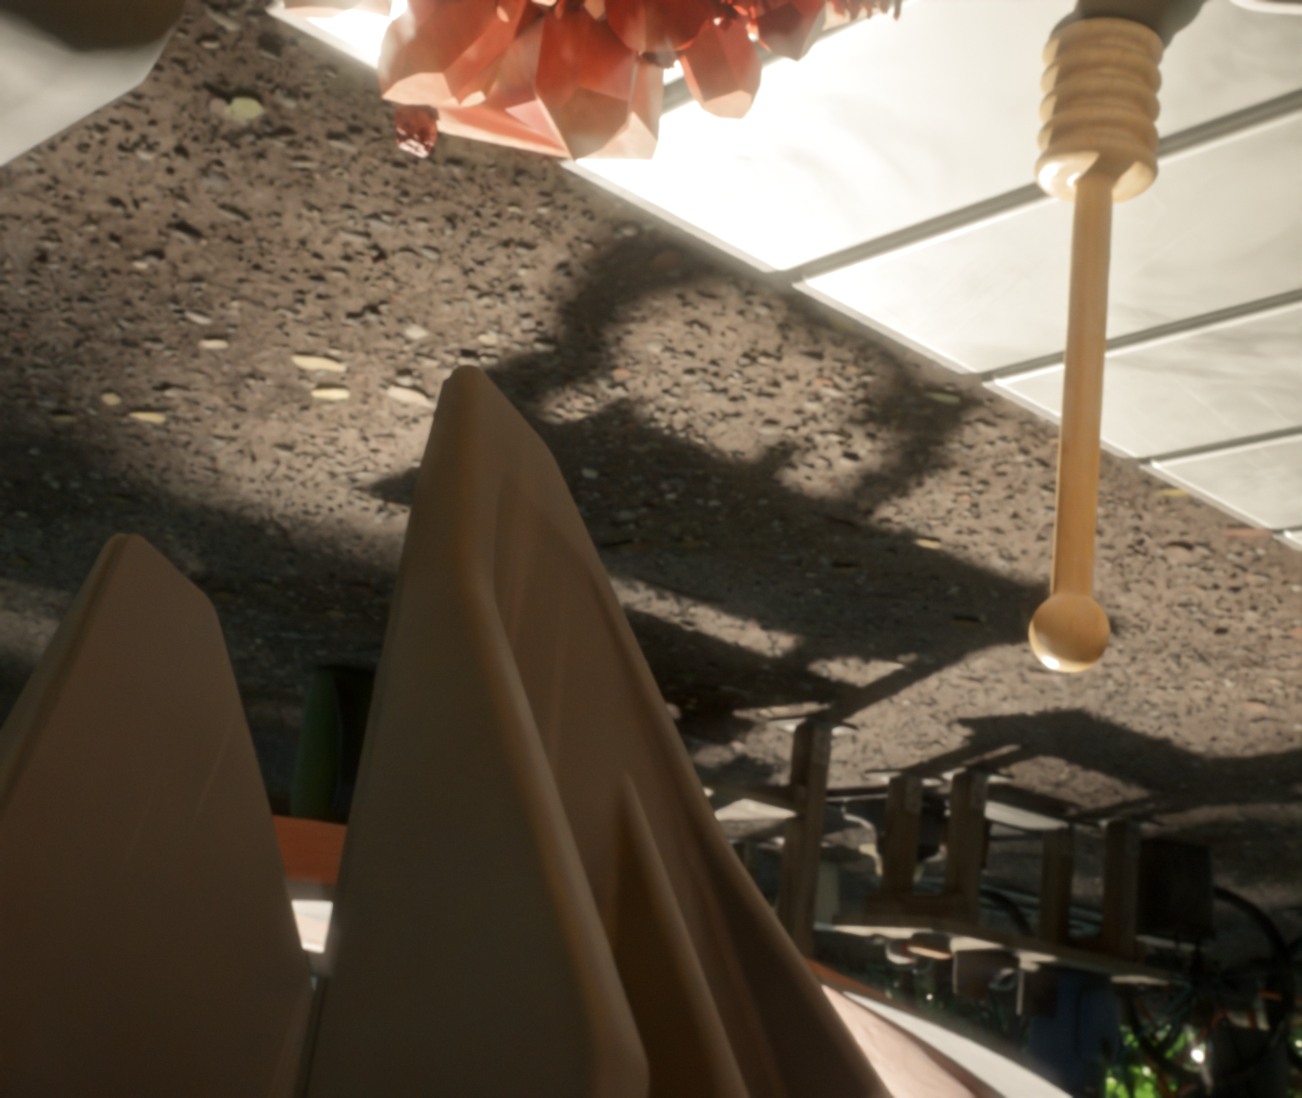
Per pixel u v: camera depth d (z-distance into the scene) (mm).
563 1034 91
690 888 142
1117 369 440
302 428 2813
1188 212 362
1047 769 4751
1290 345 415
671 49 244
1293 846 5420
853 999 1266
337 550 3492
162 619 165
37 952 142
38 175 2066
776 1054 141
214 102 1841
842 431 2540
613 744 140
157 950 152
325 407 2710
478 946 99
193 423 2856
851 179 366
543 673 135
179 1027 152
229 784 165
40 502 3410
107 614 159
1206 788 4731
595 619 146
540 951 96
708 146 360
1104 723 4143
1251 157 339
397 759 115
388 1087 96
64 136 1970
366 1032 100
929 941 4745
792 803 4407
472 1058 93
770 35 250
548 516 146
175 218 2131
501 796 107
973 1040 13119
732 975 142
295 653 4498
